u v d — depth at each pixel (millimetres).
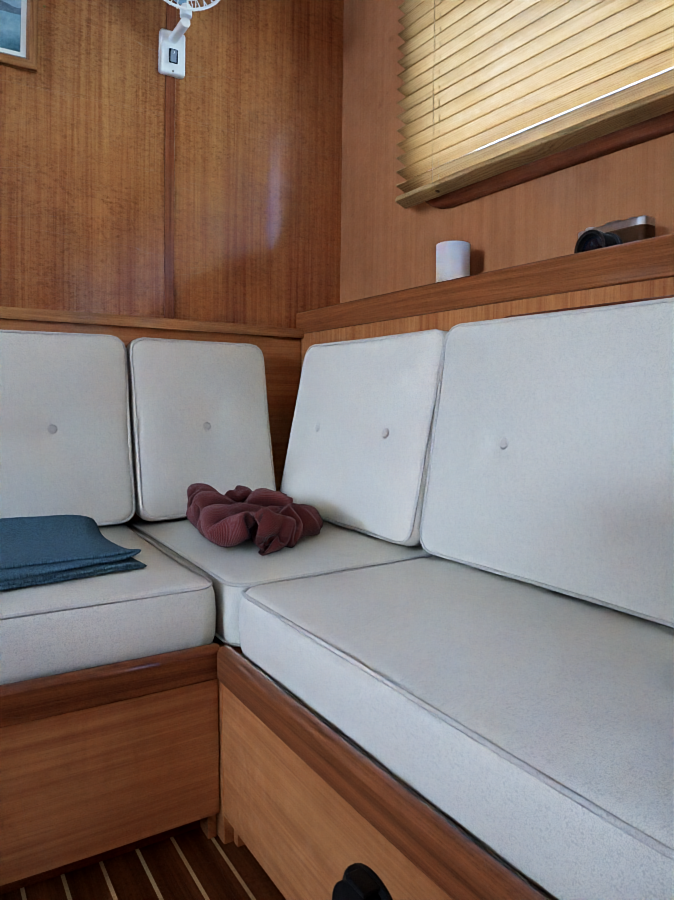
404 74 1378
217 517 1119
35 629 805
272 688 788
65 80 1304
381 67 1533
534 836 463
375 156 1567
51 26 1280
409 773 590
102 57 1341
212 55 1475
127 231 1401
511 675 614
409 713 590
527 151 1101
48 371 1242
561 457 867
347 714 676
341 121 1683
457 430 1053
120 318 1372
